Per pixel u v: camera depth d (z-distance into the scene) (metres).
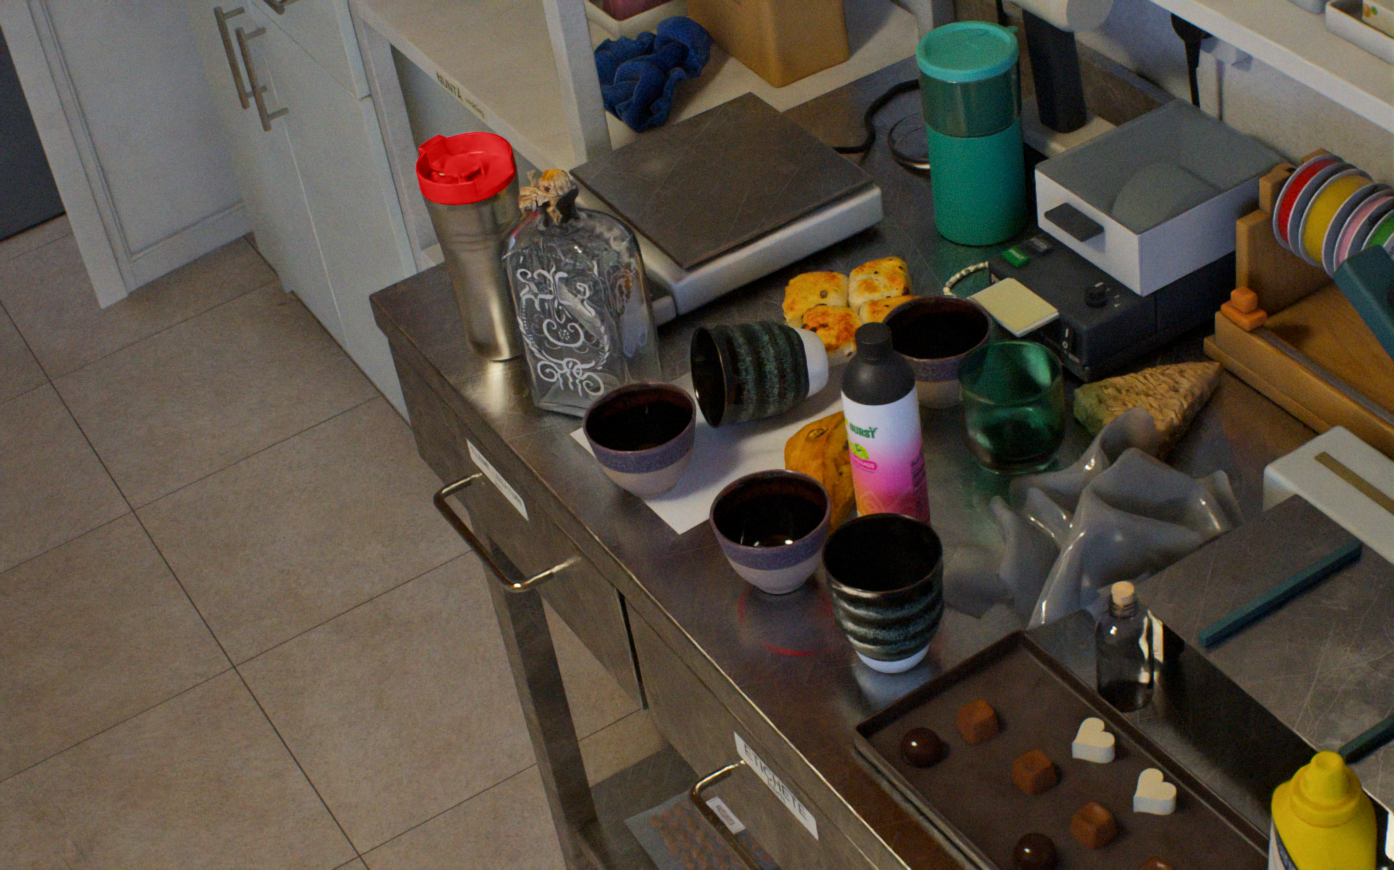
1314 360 1.789
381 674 3.007
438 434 2.078
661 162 2.080
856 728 1.551
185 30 3.647
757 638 1.657
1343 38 1.484
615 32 2.427
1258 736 1.512
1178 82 2.047
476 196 1.858
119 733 2.986
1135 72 2.101
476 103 2.382
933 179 1.993
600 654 1.912
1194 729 1.526
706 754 1.764
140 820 2.855
